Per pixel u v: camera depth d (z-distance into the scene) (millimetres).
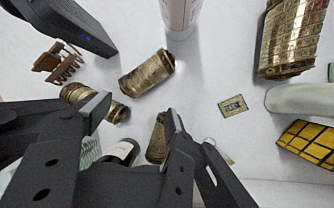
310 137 205
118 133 282
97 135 284
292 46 171
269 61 187
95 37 180
